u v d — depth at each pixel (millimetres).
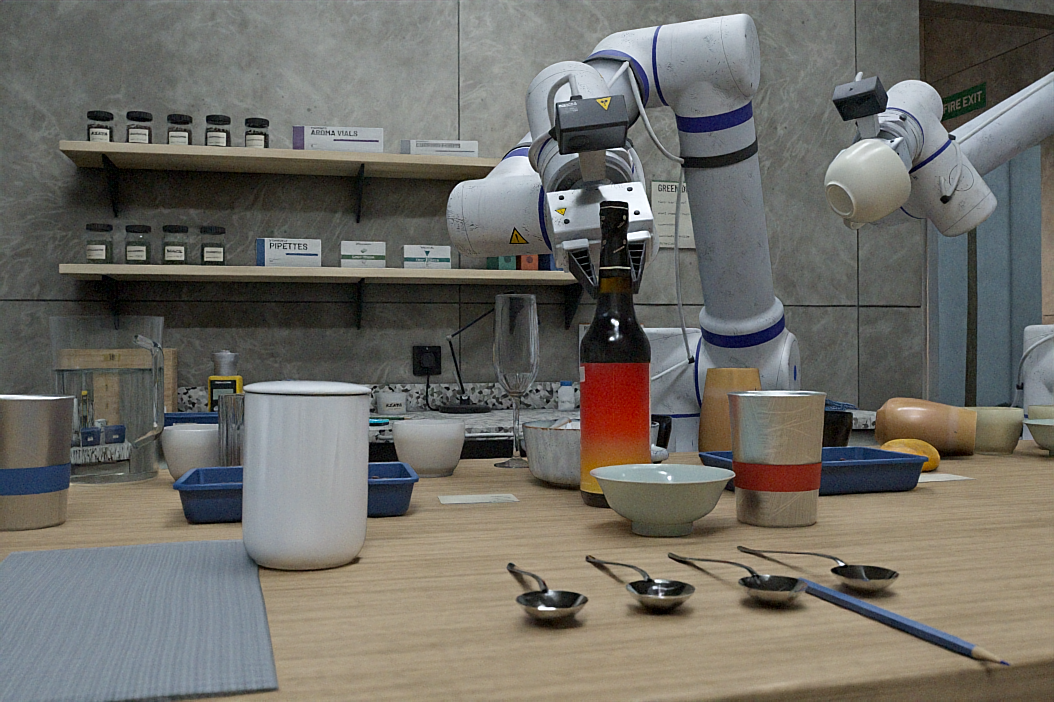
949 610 525
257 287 2714
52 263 2581
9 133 2552
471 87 2864
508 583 596
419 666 439
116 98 2619
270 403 623
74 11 2591
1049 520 796
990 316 7667
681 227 3021
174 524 803
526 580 604
